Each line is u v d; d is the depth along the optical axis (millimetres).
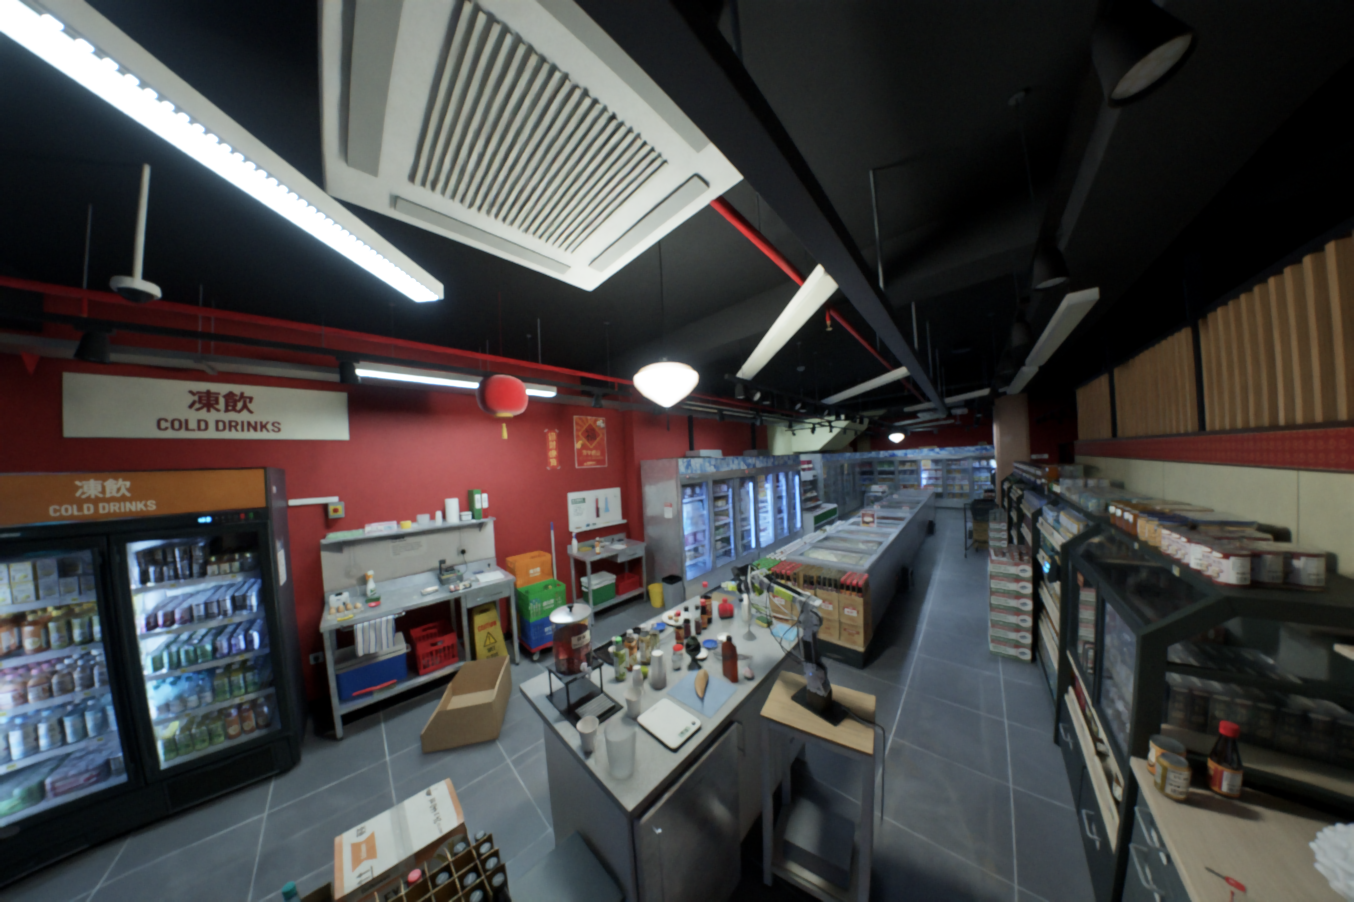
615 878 1007
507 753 2084
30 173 970
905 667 2760
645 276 2189
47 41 390
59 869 1188
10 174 963
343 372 1592
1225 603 777
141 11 656
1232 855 602
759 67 984
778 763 1668
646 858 939
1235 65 627
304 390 2480
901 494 8194
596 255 1280
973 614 3552
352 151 753
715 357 3089
